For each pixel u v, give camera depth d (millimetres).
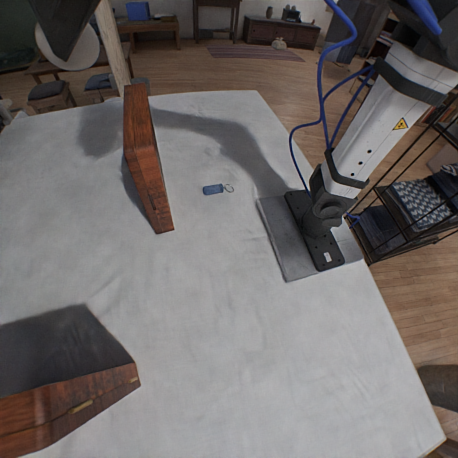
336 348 335
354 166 257
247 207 479
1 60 2566
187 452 243
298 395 293
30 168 499
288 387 299
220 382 299
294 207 456
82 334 313
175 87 2407
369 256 1365
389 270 1318
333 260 397
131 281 372
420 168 2020
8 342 288
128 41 3506
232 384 298
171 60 2954
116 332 323
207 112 678
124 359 302
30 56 2799
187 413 271
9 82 2470
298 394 294
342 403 287
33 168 499
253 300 374
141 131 259
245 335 341
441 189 1095
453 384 744
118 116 643
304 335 345
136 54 3088
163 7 3158
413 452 247
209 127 629
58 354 291
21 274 351
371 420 273
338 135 2128
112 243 407
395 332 352
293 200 466
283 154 589
